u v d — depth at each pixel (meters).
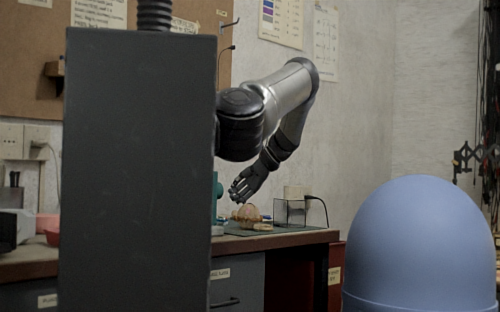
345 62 2.990
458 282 1.696
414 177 1.867
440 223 1.723
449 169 3.126
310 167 2.795
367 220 1.830
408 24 3.301
